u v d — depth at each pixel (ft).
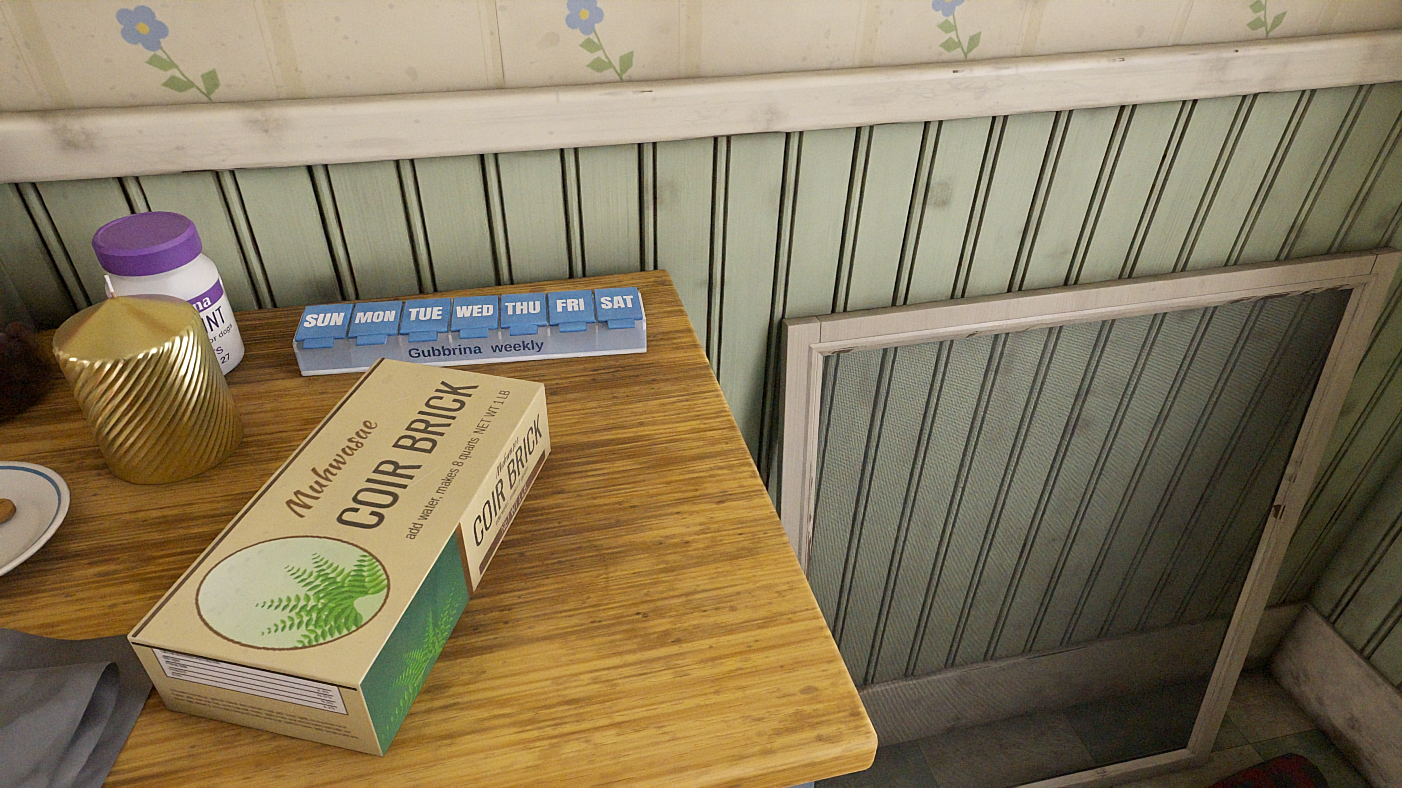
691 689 1.317
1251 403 3.308
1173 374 2.985
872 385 2.803
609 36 2.009
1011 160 2.430
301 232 2.079
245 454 1.707
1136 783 4.036
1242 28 2.390
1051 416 2.942
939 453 2.904
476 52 1.962
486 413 1.557
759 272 2.448
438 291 2.250
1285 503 3.382
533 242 2.236
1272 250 2.865
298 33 1.860
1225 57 2.344
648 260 2.342
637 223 2.272
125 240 1.717
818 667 1.352
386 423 1.530
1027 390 2.982
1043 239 2.617
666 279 2.266
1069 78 2.268
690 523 1.586
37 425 1.763
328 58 1.901
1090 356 2.864
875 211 2.423
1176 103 2.445
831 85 2.126
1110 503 3.201
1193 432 3.340
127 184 1.933
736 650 1.373
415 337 1.864
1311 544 3.998
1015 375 2.927
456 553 1.355
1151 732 4.239
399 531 1.331
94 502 1.600
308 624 1.195
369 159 1.975
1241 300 2.883
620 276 2.273
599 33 2.000
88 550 1.511
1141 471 3.162
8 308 2.030
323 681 1.137
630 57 2.047
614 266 2.330
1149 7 2.288
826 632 1.406
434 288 2.252
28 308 2.040
